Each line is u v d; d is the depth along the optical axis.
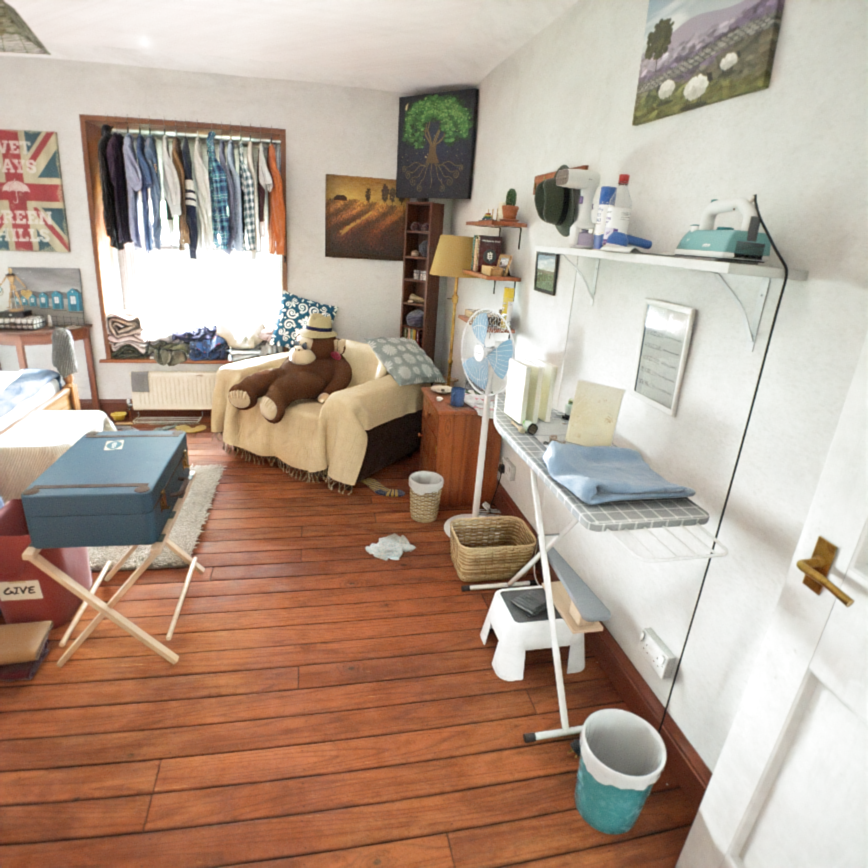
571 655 1.991
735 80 1.337
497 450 3.143
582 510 1.360
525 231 2.793
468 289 3.836
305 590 2.375
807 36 1.143
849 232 1.074
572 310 2.299
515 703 1.859
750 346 1.344
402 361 3.462
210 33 2.897
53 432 2.677
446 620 2.251
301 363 3.483
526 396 1.932
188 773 1.522
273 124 3.791
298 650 2.028
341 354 3.605
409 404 3.572
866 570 0.880
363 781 1.547
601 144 2.035
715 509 1.477
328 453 3.226
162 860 1.291
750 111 1.318
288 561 2.572
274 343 4.120
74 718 1.656
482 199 3.493
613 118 1.946
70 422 2.822
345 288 4.295
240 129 3.724
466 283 3.884
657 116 1.661
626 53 1.847
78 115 3.516
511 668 1.947
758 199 1.307
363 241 4.167
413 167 3.917
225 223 3.722
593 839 1.422
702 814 1.257
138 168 3.498
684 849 1.317
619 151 1.915
